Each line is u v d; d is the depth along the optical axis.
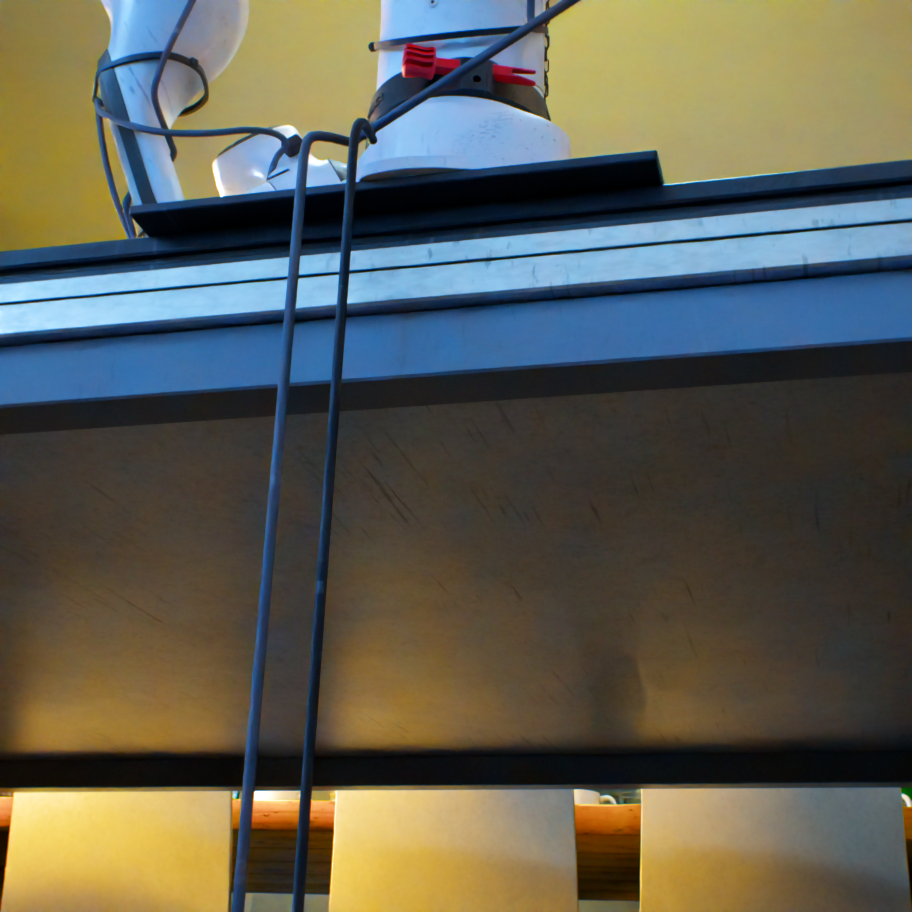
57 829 2.197
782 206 0.758
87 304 0.827
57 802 2.205
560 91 3.879
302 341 0.797
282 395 0.703
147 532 1.149
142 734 1.914
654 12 3.572
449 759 1.977
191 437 0.965
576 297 0.767
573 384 0.775
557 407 0.900
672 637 1.383
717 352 0.736
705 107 3.922
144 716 1.807
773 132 4.017
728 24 3.604
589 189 0.789
